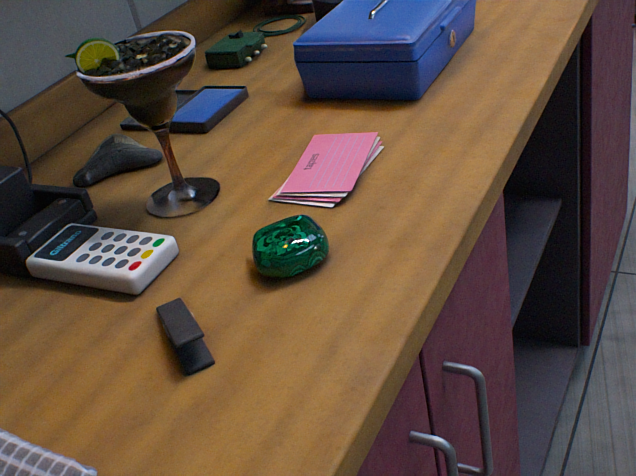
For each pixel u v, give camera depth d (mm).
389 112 921
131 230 801
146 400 580
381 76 929
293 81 1062
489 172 762
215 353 611
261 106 1010
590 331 1633
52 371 631
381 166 814
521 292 1237
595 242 1553
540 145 1397
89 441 556
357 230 720
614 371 1702
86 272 709
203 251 740
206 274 706
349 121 921
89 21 1085
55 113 1022
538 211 1417
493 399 919
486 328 853
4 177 803
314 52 949
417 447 684
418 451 687
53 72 1037
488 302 848
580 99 1338
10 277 768
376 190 774
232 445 527
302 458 505
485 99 901
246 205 799
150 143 978
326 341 598
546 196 1454
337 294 645
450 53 1010
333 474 493
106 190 890
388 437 616
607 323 1830
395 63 908
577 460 1527
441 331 708
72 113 1048
